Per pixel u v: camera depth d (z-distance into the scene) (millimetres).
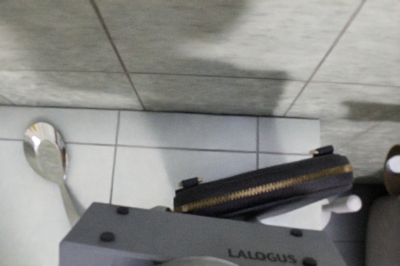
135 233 165
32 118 410
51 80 335
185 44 255
